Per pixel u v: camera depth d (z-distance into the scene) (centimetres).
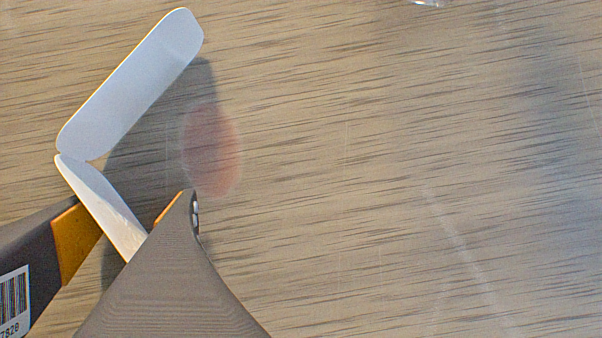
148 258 10.1
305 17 16.8
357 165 16.0
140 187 16.3
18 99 16.9
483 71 16.2
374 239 15.7
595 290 15.2
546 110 16.0
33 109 16.8
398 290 15.5
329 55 16.5
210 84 16.6
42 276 12.1
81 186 13.8
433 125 16.1
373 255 15.6
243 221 16.0
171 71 16.1
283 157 16.2
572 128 15.8
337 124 16.2
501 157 15.8
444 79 16.2
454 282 15.4
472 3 16.5
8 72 17.0
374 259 15.6
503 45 16.3
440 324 15.3
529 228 15.5
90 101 13.7
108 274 16.0
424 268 15.5
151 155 16.4
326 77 16.5
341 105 16.3
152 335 7.3
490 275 15.4
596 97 15.9
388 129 16.1
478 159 15.9
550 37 16.3
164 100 16.6
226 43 16.8
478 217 15.6
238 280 15.7
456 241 15.6
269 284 15.7
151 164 16.4
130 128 16.6
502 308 15.2
